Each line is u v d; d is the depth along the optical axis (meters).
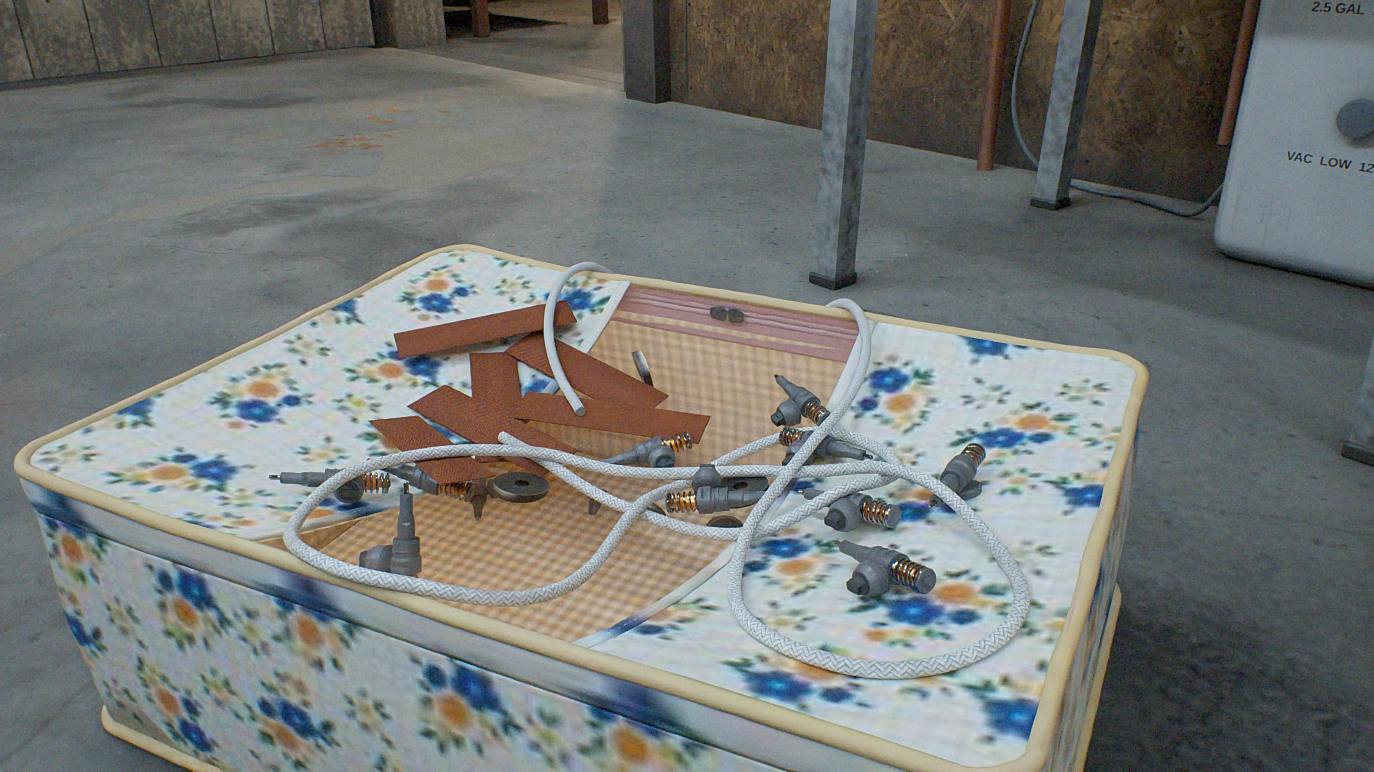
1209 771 0.475
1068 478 0.428
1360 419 0.719
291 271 1.127
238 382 0.533
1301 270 1.065
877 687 0.317
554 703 0.343
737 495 0.452
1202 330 0.944
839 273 1.049
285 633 0.399
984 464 0.455
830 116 0.990
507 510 0.658
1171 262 1.115
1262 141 1.049
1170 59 1.290
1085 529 0.390
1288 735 0.494
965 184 1.418
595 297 0.623
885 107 1.632
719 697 0.304
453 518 0.653
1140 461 0.731
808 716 0.295
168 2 2.374
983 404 0.499
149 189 1.453
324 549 0.629
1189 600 0.588
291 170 1.542
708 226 1.257
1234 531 0.651
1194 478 0.709
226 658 0.427
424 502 0.671
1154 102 1.320
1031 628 0.339
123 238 1.245
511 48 2.725
